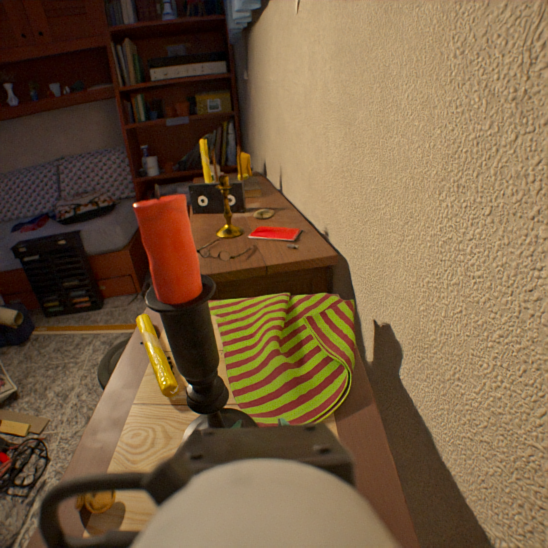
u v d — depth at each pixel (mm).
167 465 76
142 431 368
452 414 332
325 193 785
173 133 2483
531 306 217
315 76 699
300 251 738
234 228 851
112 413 394
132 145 2225
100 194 1990
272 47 1024
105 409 400
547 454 209
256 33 1234
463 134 261
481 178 251
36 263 1715
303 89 800
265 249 760
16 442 1074
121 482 75
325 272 790
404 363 438
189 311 195
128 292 2066
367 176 554
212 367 226
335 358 441
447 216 308
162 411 397
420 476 410
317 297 610
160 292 191
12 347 1620
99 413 394
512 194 221
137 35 1941
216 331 543
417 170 408
